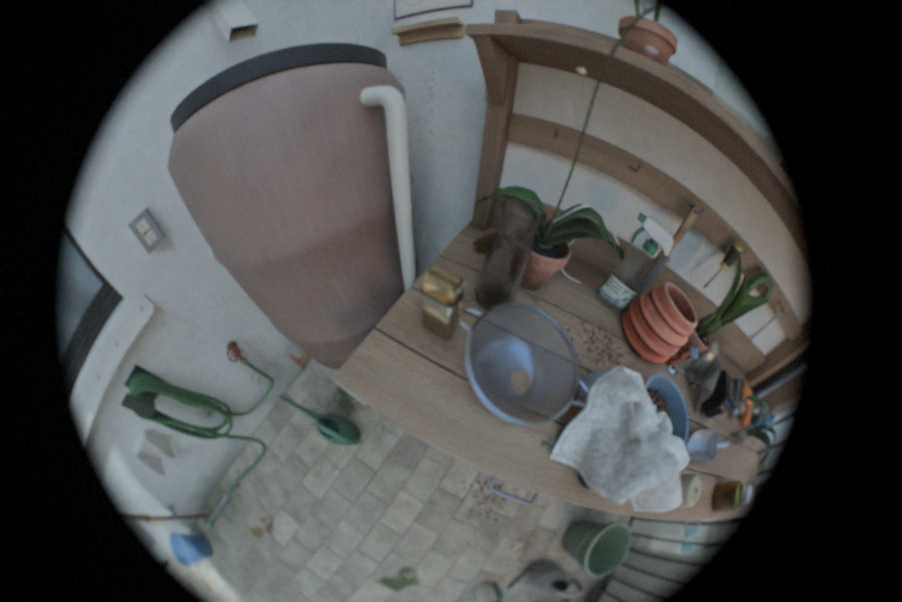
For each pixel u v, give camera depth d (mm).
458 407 293
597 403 221
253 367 695
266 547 427
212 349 573
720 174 127
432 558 551
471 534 638
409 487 804
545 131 331
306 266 338
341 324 500
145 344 283
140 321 256
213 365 586
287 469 780
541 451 244
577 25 116
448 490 798
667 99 99
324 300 418
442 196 642
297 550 476
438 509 733
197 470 462
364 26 254
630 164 268
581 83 220
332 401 1066
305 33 266
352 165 272
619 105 208
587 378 268
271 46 226
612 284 378
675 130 157
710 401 196
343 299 444
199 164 137
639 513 136
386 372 326
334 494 741
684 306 265
